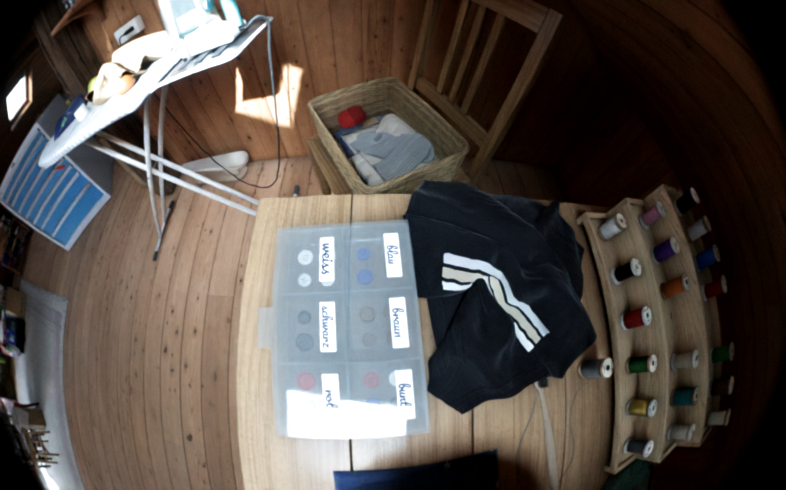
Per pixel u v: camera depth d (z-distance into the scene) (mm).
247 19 560
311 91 921
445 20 633
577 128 1026
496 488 180
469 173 696
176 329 912
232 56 304
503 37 662
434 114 604
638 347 215
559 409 216
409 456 203
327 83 892
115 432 604
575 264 268
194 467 648
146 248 1065
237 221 1142
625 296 251
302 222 303
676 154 418
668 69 209
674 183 514
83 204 1011
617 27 302
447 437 211
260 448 197
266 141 1166
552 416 214
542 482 177
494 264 250
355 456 201
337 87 916
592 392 221
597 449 185
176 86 727
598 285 279
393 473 193
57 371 605
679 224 183
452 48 516
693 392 106
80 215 1023
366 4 582
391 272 240
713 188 240
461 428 215
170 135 977
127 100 261
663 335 174
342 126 703
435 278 262
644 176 675
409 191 592
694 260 165
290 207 311
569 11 472
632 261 225
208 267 1042
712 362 103
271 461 192
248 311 257
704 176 273
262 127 1074
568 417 211
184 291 988
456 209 289
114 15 254
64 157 667
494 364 219
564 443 198
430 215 300
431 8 472
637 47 281
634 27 224
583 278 283
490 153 601
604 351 241
